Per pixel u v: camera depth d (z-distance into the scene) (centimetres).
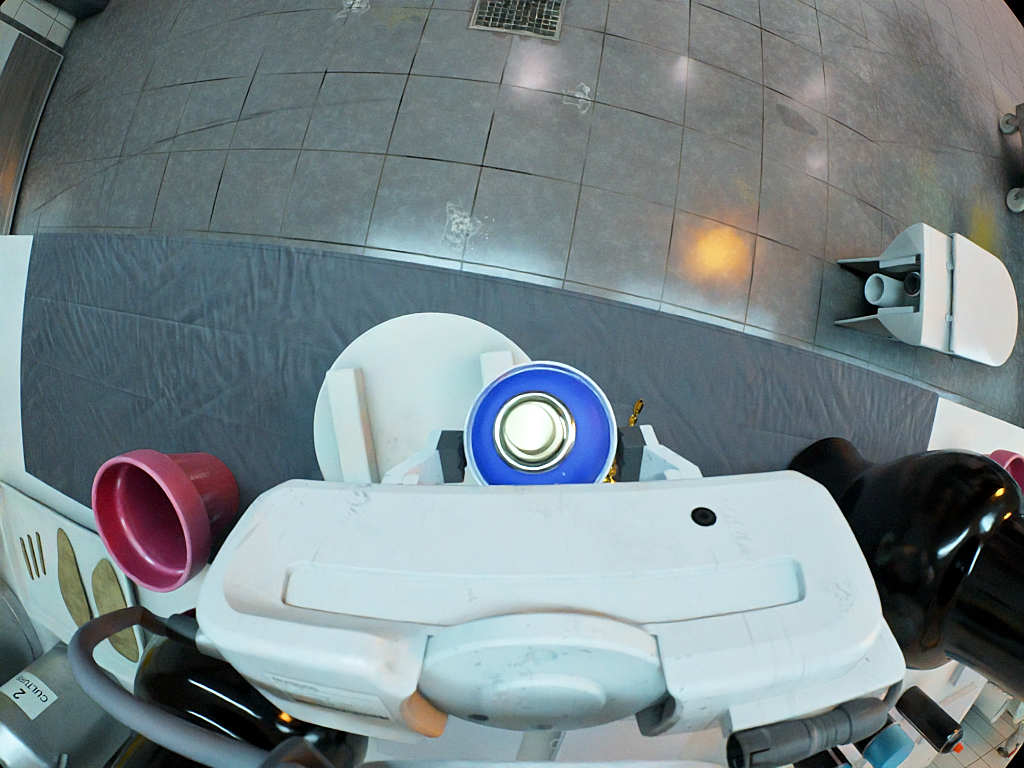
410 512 12.7
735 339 40.6
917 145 113.8
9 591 45.1
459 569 10.7
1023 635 11.0
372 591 10.4
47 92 106.0
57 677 36.9
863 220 118.3
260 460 42.0
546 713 8.9
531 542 11.4
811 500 11.4
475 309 40.4
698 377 41.1
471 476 39.9
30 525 43.3
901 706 46.0
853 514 28.9
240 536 11.1
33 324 40.1
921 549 20.2
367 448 37.7
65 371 40.9
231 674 20.3
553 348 40.8
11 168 103.4
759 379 41.1
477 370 38.9
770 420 41.6
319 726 21.4
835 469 36.7
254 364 40.9
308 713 9.2
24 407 41.4
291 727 20.0
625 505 12.4
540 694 8.2
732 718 7.3
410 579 10.7
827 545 9.7
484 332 38.6
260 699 20.0
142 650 42.9
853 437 41.8
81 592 43.5
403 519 12.4
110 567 43.2
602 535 11.4
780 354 40.8
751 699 7.4
